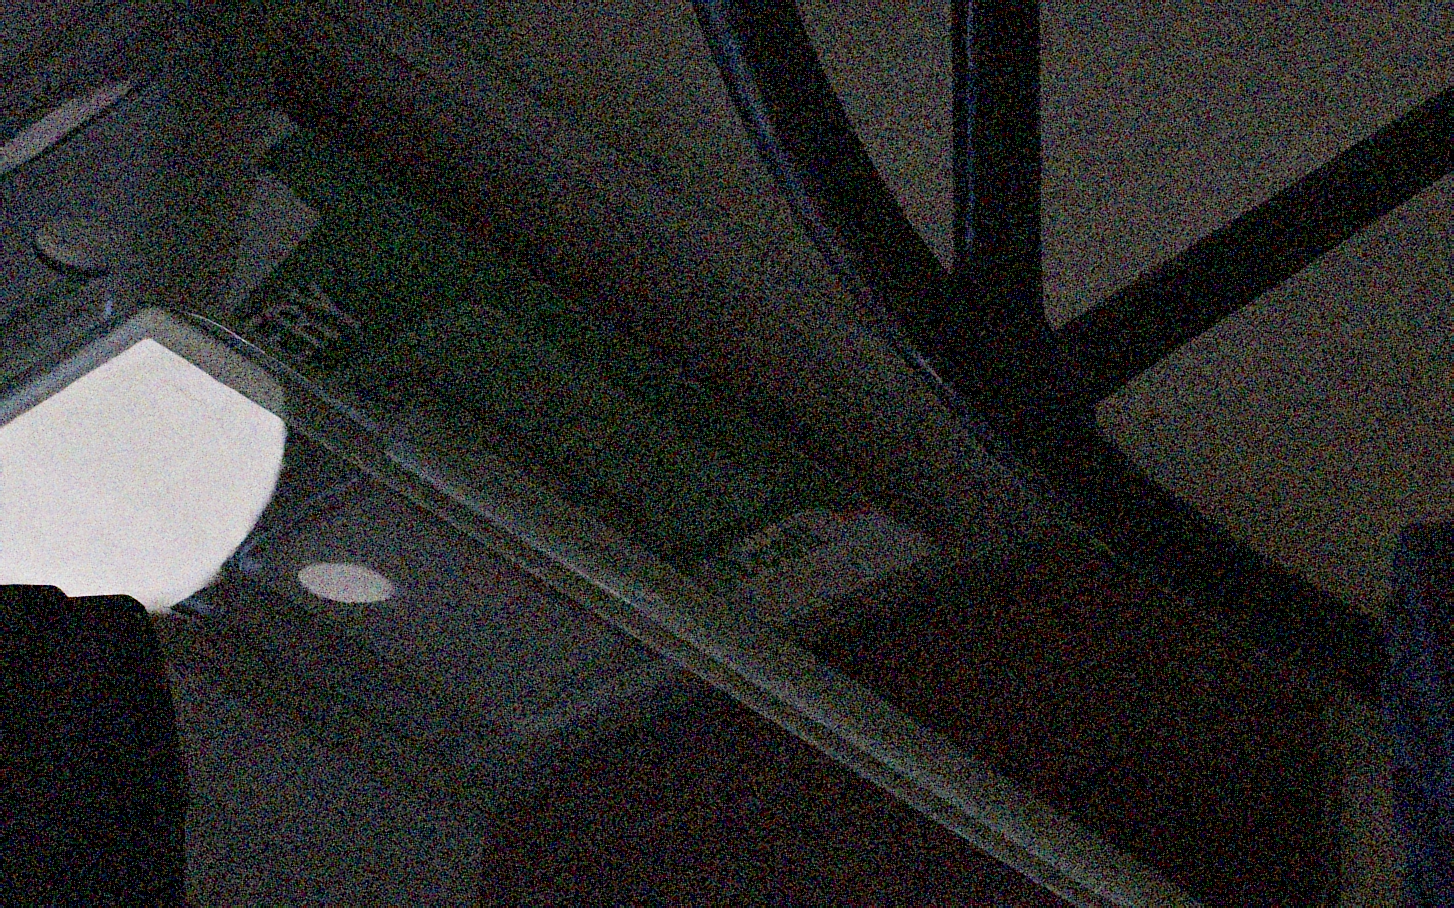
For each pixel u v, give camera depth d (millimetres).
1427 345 439
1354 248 427
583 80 418
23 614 171
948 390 239
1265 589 254
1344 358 443
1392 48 402
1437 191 419
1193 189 422
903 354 237
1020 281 242
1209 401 451
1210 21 401
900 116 418
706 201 432
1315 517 467
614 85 418
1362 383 446
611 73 417
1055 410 242
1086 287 437
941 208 429
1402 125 276
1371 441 454
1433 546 168
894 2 404
